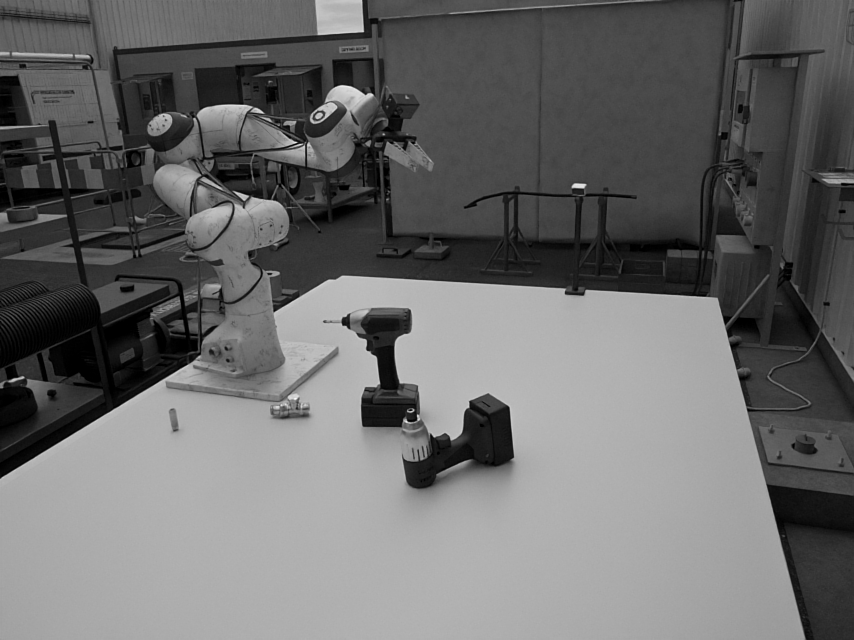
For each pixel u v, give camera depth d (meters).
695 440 1.251
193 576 0.941
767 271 3.835
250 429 1.351
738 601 0.860
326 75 13.716
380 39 13.128
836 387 3.265
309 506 1.093
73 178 6.370
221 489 1.148
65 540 1.026
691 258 4.957
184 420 1.398
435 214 6.423
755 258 3.834
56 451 1.295
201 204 1.543
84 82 11.090
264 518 1.066
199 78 14.412
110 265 6.177
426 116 6.148
